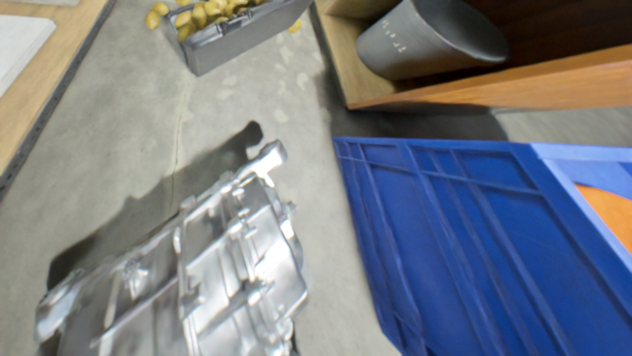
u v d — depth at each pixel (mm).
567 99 402
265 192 403
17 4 661
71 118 628
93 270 375
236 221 353
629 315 198
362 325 444
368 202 518
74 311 319
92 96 676
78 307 322
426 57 561
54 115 628
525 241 265
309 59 876
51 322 340
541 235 253
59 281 433
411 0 591
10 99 484
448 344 332
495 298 286
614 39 446
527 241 263
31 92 499
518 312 265
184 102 699
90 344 284
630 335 197
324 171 619
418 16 548
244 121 683
